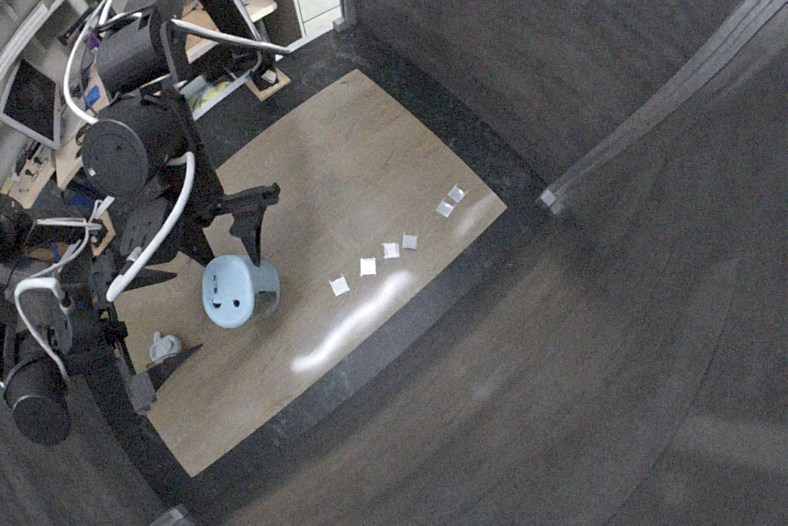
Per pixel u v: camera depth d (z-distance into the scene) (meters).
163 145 0.175
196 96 1.101
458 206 0.554
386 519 0.107
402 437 0.185
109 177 0.155
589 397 0.086
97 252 0.528
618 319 0.107
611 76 0.292
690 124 0.158
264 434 0.472
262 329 0.509
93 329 0.151
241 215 0.272
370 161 0.572
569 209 0.368
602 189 0.294
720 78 0.118
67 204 1.109
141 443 0.455
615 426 0.065
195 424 0.470
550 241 0.323
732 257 0.057
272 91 0.602
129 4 0.144
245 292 0.302
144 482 0.429
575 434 0.077
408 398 0.254
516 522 0.062
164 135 0.175
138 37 0.140
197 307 0.515
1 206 0.173
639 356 0.079
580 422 0.080
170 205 0.199
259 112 0.600
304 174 0.566
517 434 0.102
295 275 0.528
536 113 0.463
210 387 0.486
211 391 0.484
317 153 0.575
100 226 0.410
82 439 0.355
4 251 0.196
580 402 0.088
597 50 0.281
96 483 0.307
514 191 0.563
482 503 0.080
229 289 0.304
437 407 0.190
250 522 0.201
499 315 0.260
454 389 0.196
